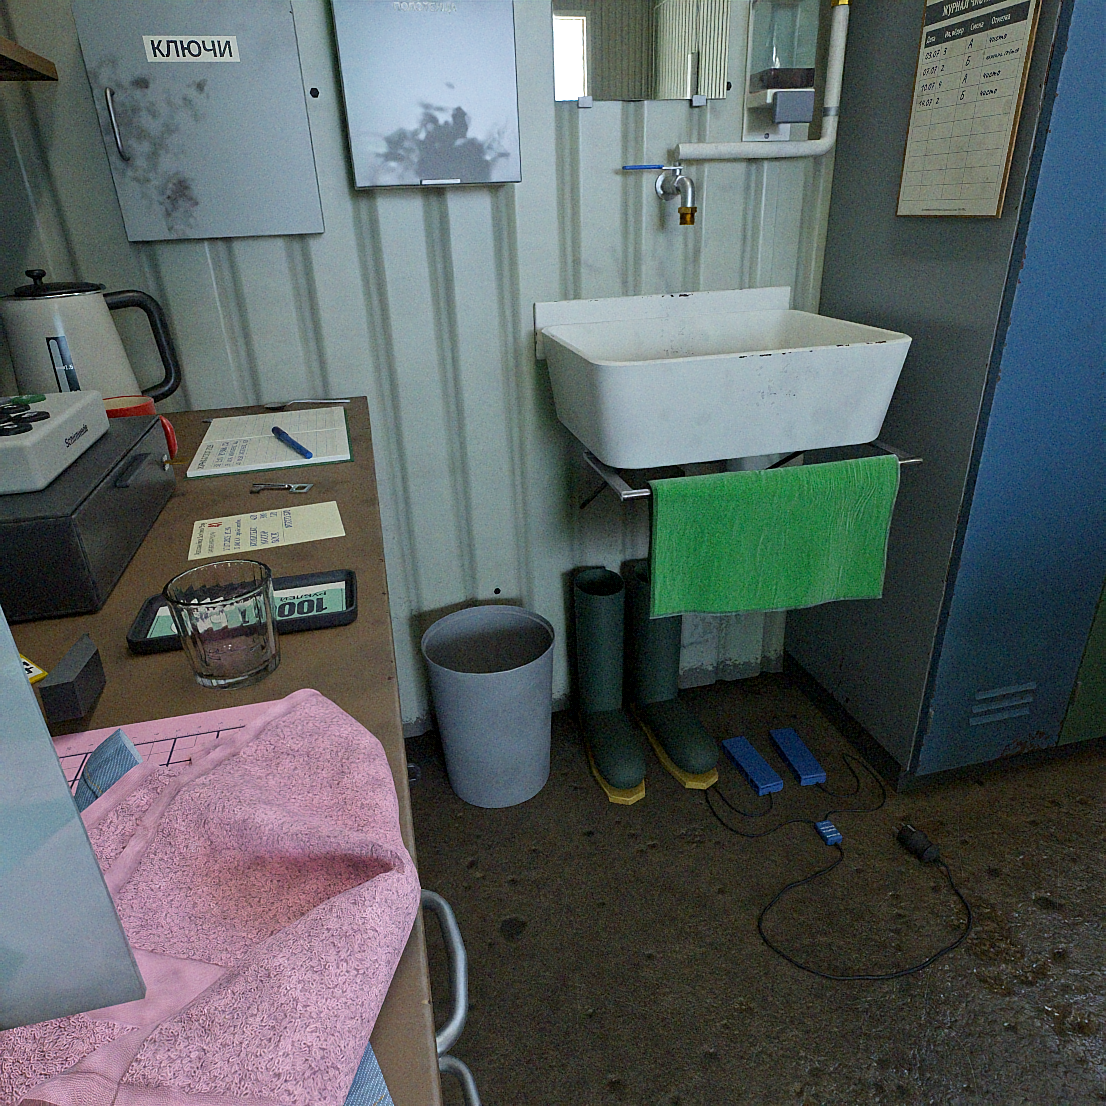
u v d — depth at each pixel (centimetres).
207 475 96.9
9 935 32.4
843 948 117.2
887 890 126.5
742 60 129.4
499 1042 105.9
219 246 123.1
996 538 122.1
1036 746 145.1
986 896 124.8
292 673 54.9
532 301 137.0
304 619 59.6
